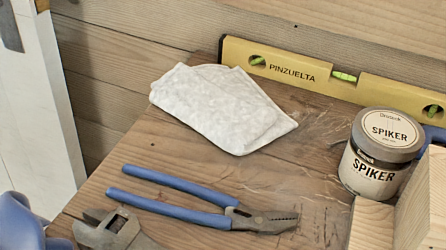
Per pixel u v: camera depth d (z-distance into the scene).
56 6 0.903
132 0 0.822
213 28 0.793
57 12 0.912
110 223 0.526
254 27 0.761
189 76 0.712
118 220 0.524
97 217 0.525
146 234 0.519
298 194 0.593
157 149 0.634
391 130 0.552
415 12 0.615
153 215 0.551
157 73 0.915
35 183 1.028
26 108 0.831
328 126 0.699
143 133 0.656
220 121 0.640
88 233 0.507
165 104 0.684
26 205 0.511
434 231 0.401
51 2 0.901
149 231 0.533
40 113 0.826
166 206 0.544
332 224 0.561
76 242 0.505
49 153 0.903
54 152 0.894
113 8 0.850
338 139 0.679
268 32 0.756
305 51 0.753
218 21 0.780
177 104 0.676
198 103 0.669
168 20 0.819
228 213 0.546
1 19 0.696
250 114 0.644
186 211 0.541
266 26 0.751
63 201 1.012
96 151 1.178
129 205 0.559
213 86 0.695
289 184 0.605
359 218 0.546
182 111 0.669
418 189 0.477
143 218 0.546
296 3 0.672
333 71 0.736
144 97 0.975
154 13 0.821
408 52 0.686
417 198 0.471
